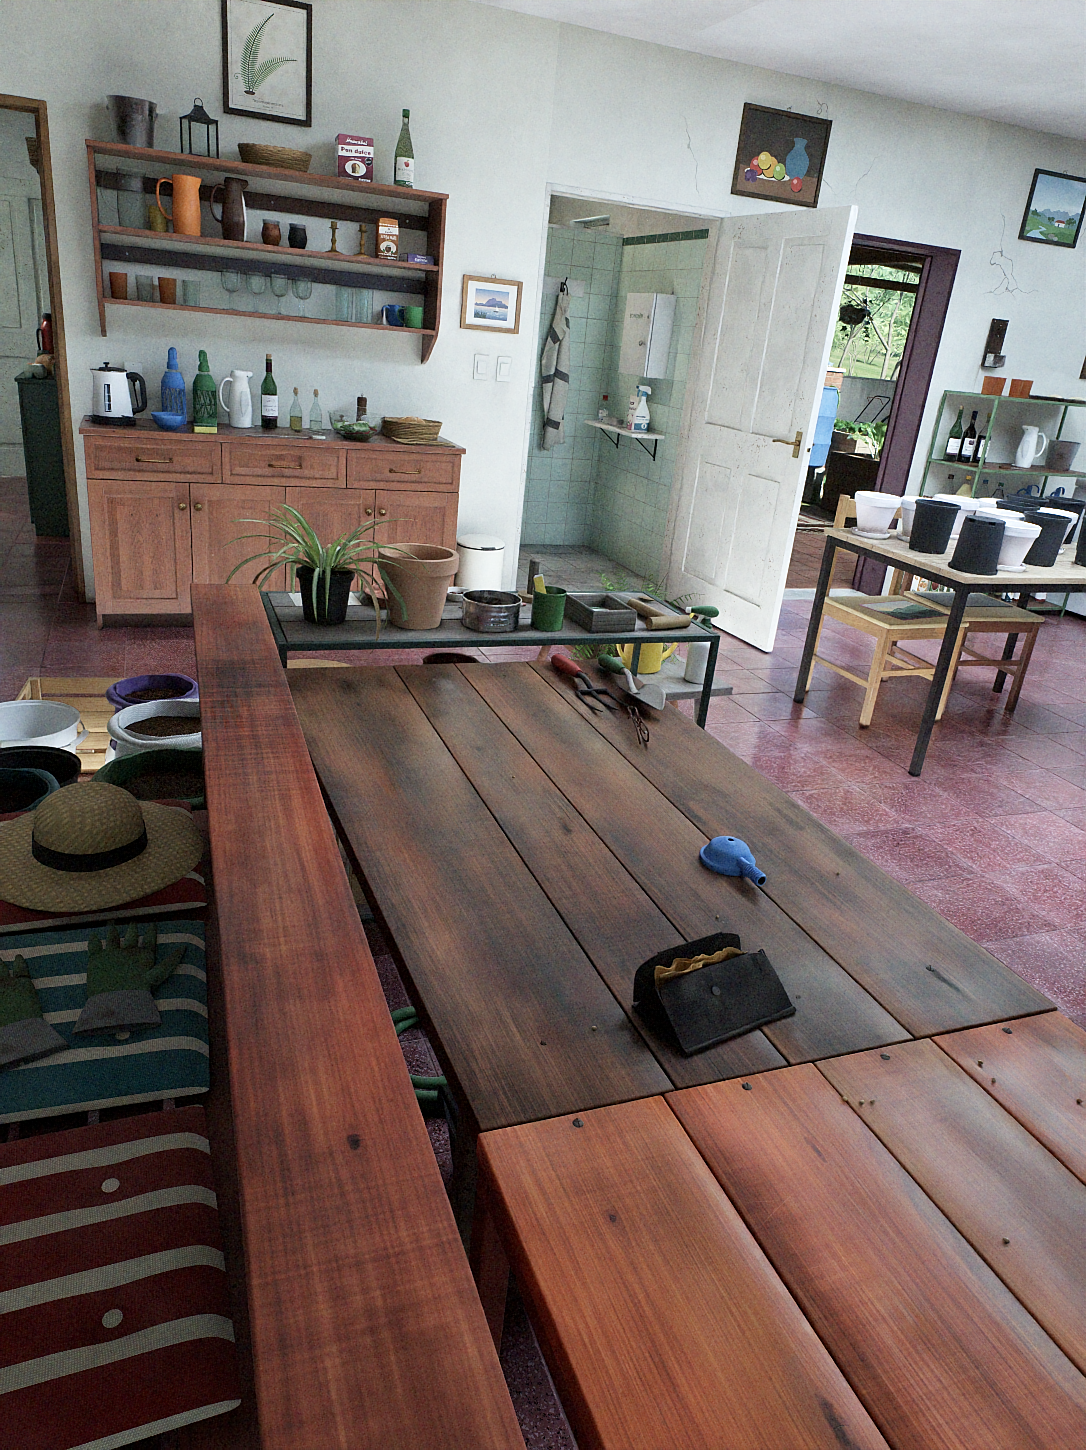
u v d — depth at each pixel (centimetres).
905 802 337.2
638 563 626.0
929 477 604.7
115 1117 120.5
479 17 424.8
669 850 134.1
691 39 442.8
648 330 567.7
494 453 501.5
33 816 176.0
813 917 121.5
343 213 433.6
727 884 127.1
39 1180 105.8
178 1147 112.0
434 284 443.4
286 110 412.1
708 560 528.1
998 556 336.1
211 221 418.7
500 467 505.5
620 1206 77.9
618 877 126.0
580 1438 65.2
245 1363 94.1
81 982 136.4
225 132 408.3
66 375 421.5
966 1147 87.4
